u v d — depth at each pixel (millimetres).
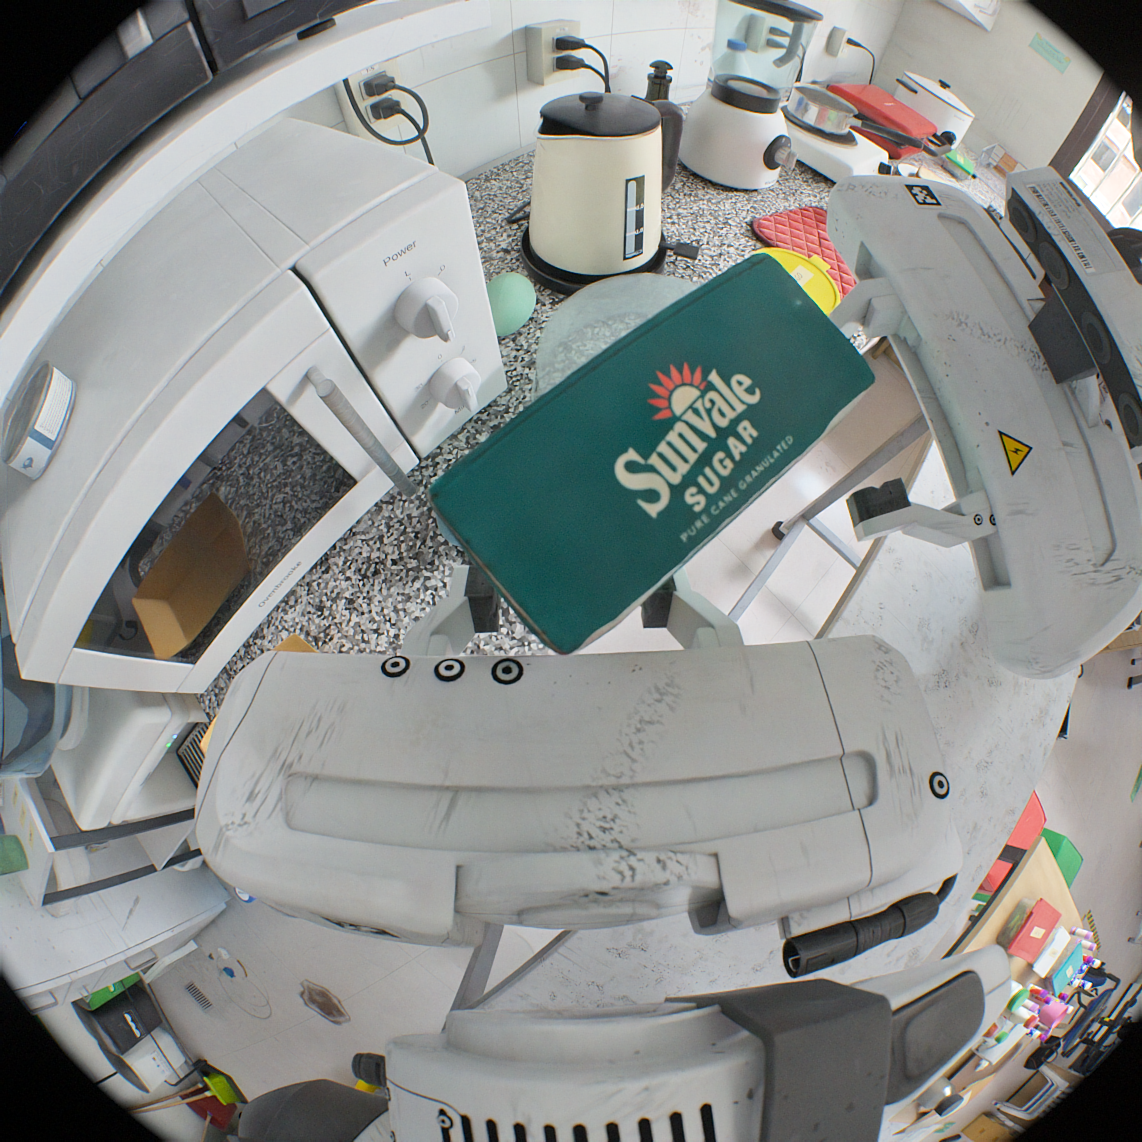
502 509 82
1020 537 108
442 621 146
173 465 216
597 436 84
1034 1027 341
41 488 180
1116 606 88
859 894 87
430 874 81
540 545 83
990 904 532
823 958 75
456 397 381
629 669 125
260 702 109
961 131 651
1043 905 425
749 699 118
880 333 149
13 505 177
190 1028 829
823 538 1212
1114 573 92
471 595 156
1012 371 110
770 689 120
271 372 237
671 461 85
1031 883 496
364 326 271
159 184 90
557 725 112
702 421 85
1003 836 423
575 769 104
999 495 113
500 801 100
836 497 1037
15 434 150
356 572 447
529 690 119
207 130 88
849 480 957
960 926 1092
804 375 88
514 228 550
